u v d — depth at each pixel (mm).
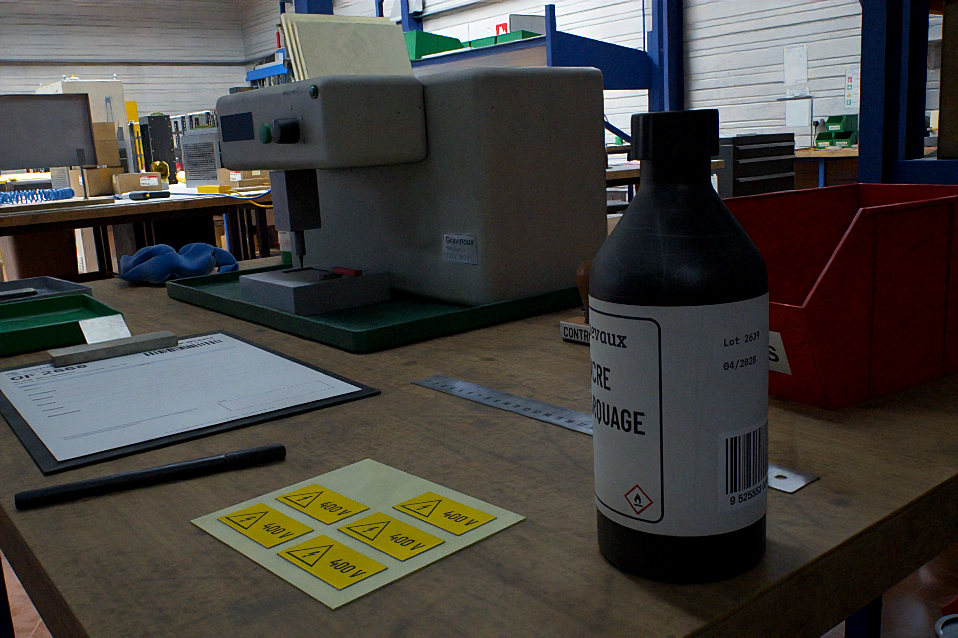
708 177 346
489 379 673
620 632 323
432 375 694
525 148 894
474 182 877
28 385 723
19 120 3597
